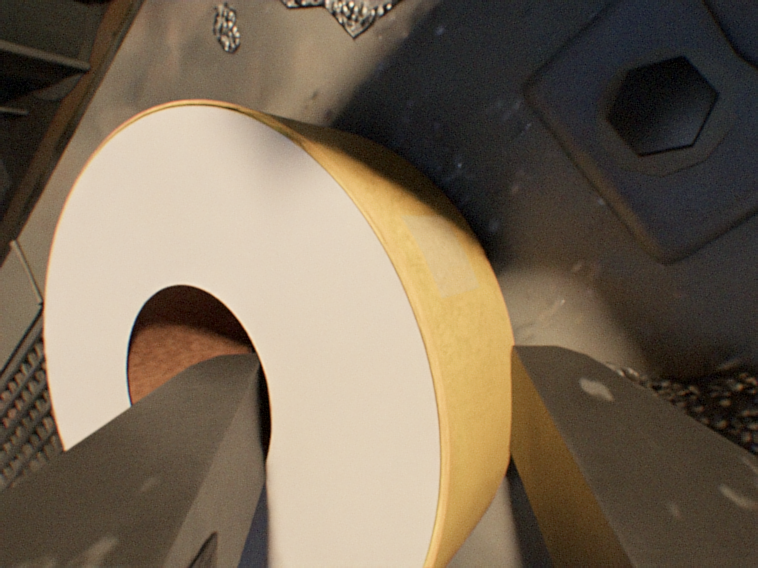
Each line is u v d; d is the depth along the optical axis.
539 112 0.110
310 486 0.106
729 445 0.080
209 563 0.075
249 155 0.105
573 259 0.120
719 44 0.091
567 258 0.121
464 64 0.130
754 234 0.102
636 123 0.093
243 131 0.105
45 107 1.888
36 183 1.970
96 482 0.075
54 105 1.853
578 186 0.118
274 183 0.102
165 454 0.081
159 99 0.195
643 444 0.080
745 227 0.102
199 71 0.182
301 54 0.157
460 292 0.103
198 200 0.115
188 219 0.118
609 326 0.117
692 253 0.099
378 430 0.095
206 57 0.179
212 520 0.078
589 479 0.073
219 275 0.115
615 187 0.102
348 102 0.150
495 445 0.110
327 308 0.098
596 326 0.119
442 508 0.090
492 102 0.127
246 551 0.118
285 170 0.100
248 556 0.118
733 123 0.090
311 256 0.099
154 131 0.120
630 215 0.102
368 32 0.144
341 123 0.152
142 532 0.066
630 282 0.114
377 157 0.117
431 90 0.135
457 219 0.121
